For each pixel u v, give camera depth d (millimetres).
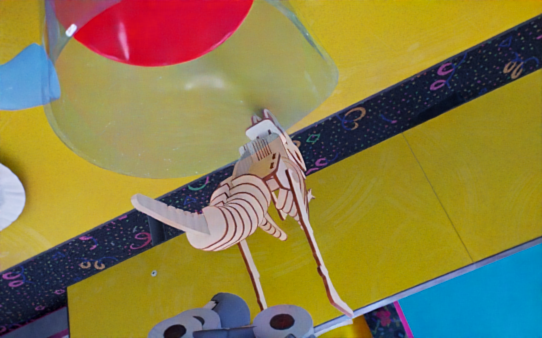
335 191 975
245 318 269
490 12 553
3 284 2145
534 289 2024
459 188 895
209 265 1001
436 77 1843
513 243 827
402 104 1915
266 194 369
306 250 943
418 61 584
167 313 988
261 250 975
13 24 412
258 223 332
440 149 939
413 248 878
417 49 567
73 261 2154
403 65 582
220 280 978
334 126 1906
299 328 194
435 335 2073
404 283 858
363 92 600
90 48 310
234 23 325
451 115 961
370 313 2787
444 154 932
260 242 983
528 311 1999
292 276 931
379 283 872
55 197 597
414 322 2120
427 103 1955
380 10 507
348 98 601
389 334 2709
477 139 923
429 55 581
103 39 309
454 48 583
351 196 959
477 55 1809
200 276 997
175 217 265
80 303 1068
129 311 1019
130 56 324
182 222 269
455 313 2083
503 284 2069
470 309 2070
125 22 303
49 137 519
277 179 383
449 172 914
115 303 1038
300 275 926
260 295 398
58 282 2258
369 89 599
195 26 319
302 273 927
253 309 930
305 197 454
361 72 571
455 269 841
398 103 1903
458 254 848
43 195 589
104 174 588
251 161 440
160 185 635
